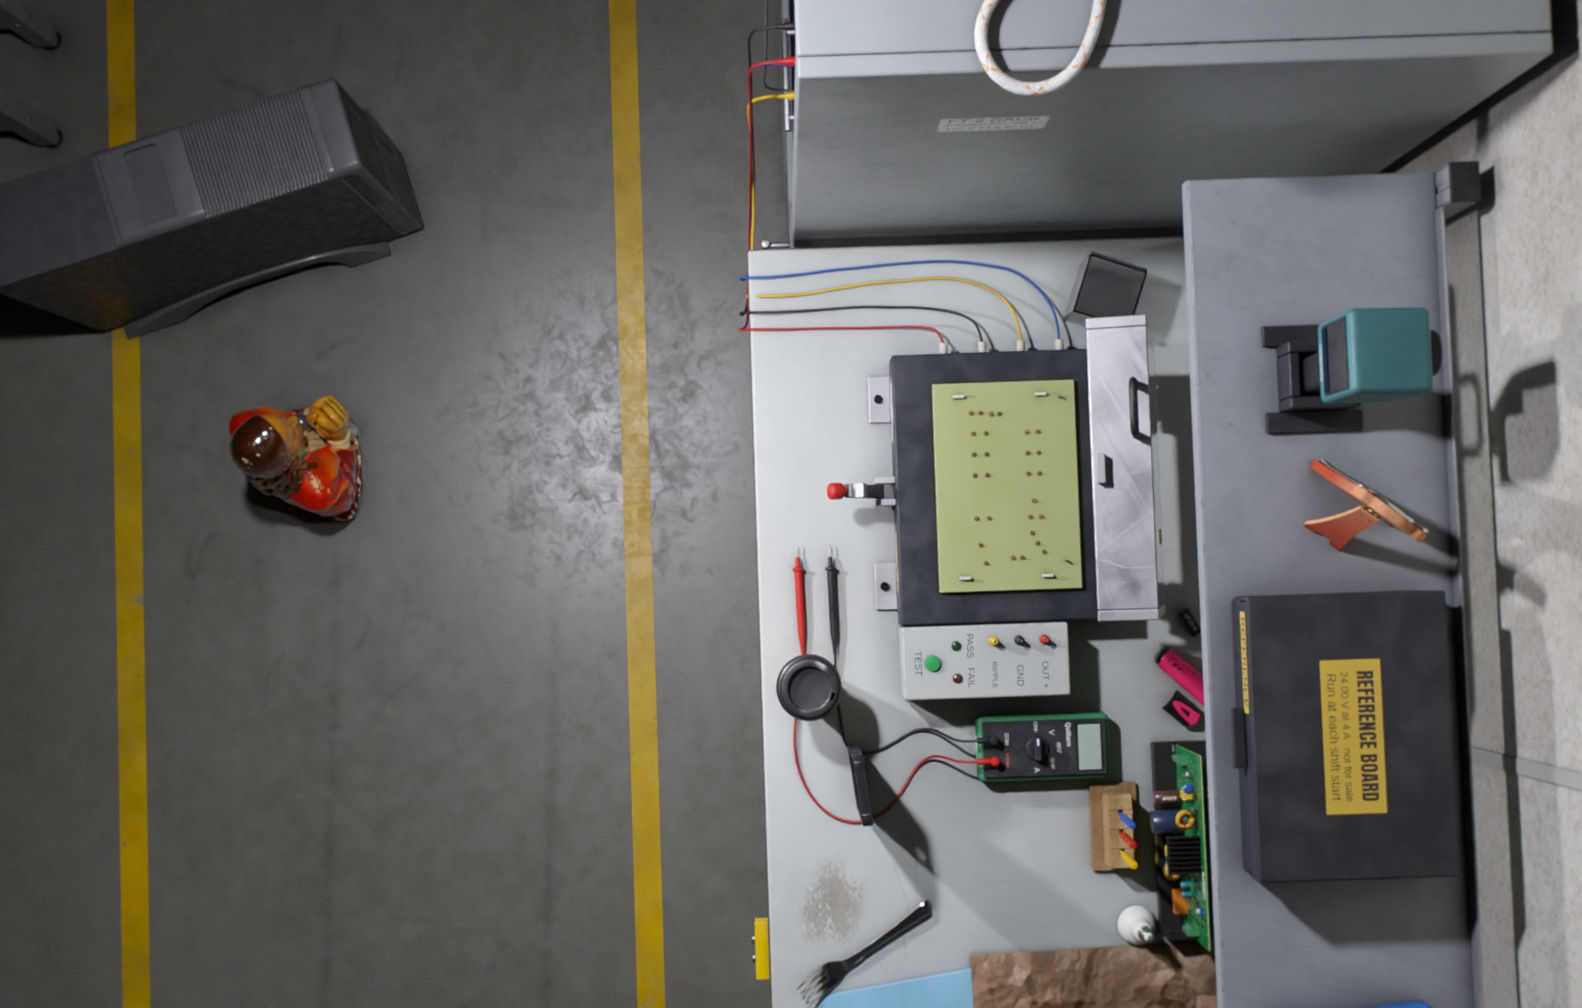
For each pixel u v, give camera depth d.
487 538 3.148
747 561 3.146
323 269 3.169
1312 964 1.769
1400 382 1.573
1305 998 1.768
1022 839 2.231
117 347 3.162
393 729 3.132
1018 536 2.178
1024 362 2.198
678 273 3.169
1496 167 1.771
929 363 2.198
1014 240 2.366
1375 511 1.653
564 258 3.170
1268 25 1.569
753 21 3.190
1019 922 2.226
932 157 1.881
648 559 3.146
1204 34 1.569
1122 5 1.570
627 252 3.170
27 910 3.117
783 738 2.237
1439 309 1.799
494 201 3.175
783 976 2.223
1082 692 2.240
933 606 2.184
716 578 3.145
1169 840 2.097
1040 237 2.351
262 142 2.685
